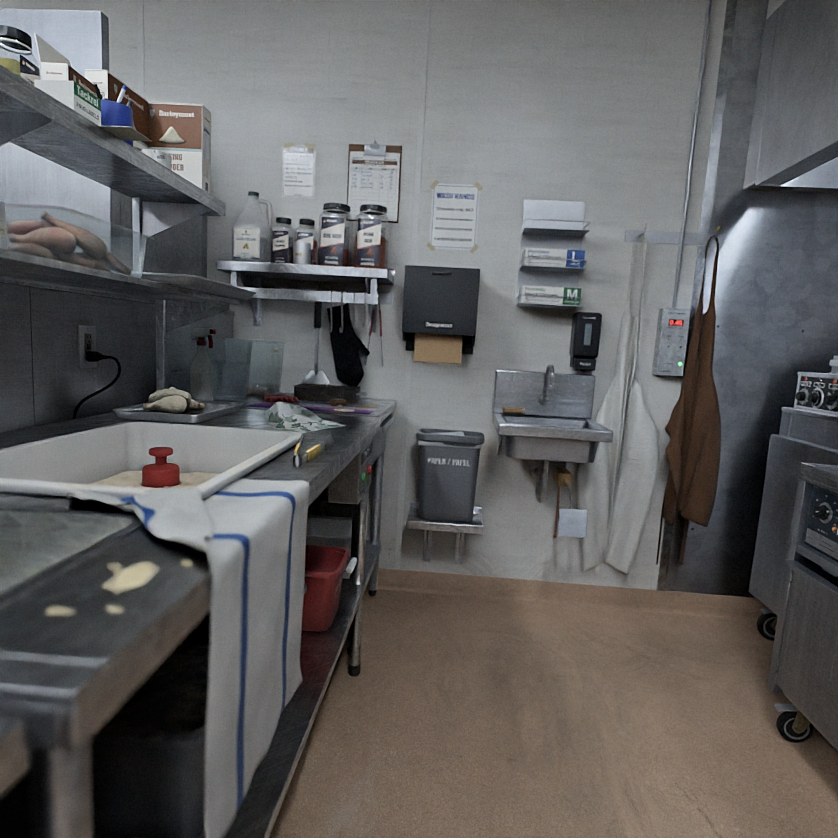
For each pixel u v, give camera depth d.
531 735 1.699
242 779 0.728
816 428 2.110
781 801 1.498
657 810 1.445
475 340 2.482
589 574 2.587
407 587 2.649
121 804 0.894
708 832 1.386
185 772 0.878
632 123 2.325
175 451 1.403
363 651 2.107
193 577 0.572
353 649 1.931
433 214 2.422
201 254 2.432
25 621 0.469
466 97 2.353
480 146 2.375
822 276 2.356
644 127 2.324
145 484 1.285
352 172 2.416
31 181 1.797
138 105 1.652
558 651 2.187
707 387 2.368
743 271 2.374
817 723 1.544
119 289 1.459
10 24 1.737
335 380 2.545
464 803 1.431
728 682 2.042
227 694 0.653
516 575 2.610
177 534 0.671
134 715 1.186
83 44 1.731
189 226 2.310
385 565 2.645
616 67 2.301
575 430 2.117
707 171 2.328
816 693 1.556
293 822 1.346
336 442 1.375
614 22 2.280
